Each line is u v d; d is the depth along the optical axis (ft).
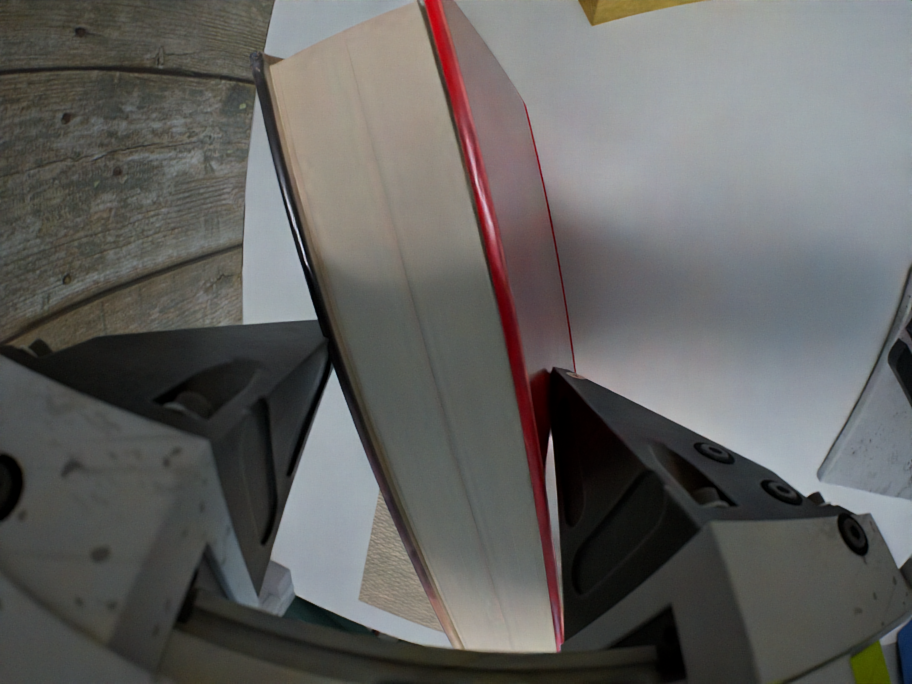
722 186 0.563
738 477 0.175
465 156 0.195
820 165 0.486
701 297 0.639
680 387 0.705
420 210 0.225
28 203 0.335
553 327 0.413
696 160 0.561
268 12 0.621
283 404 0.185
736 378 0.667
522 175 0.351
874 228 0.481
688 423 0.725
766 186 0.537
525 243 0.296
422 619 1.184
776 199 0.538
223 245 0.779
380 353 0.267
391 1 0.579
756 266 0.590
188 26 0.469
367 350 0.269
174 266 0.660
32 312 0.385
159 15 0.405
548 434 0.289
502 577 0.322
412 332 0.255
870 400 0.556
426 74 0.194
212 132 0.637
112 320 0.545
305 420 0.250
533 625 0.340
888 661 1.047
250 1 0.563
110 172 0.458
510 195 0.262
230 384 0.173
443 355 0.255
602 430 0.224
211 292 0.784
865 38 0.345
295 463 0.230
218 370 0.173
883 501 0.634
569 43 0.545
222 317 0.841
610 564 0.179
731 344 0.650
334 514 1.085
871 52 0.351
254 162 0.761
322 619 2.189
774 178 0.527
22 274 0.355
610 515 0.194
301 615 2.030
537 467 0.249
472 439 0.273
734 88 0.494
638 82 0.541
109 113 0.412
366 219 0.236
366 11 0.596
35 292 0.384
